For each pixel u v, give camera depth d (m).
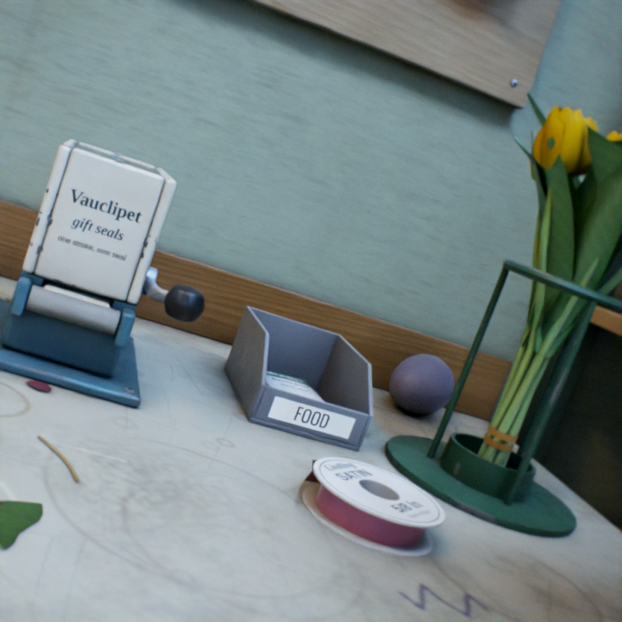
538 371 0.601
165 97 0.764
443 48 0.767
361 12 0.750
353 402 0.643
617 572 0.531
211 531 0.402
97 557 0.341
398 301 0.840
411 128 0.800
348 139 0.795
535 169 0.599
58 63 0.744
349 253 0.822
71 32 0.739
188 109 0.769
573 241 0.566
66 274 0.537
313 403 0.598
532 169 0.632
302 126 0.786
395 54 0.763
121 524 0.378
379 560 0.432
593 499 0.930
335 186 0.804
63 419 0.480
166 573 0.348
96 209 0.529
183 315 0.516
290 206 0.803
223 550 0.386
